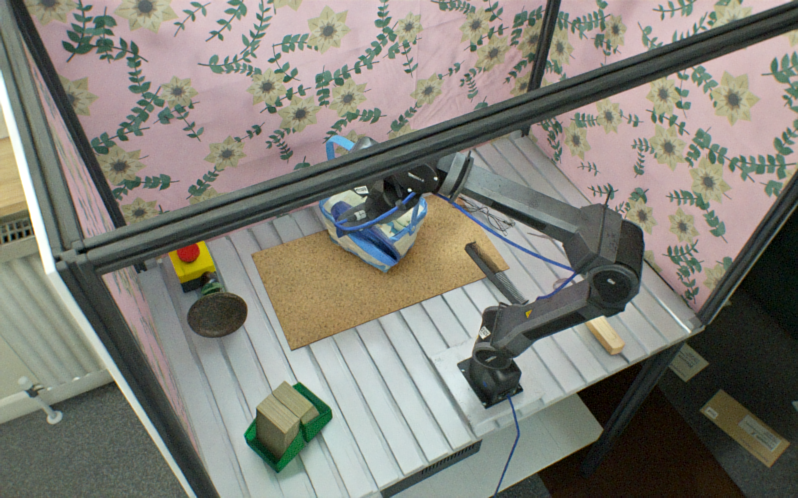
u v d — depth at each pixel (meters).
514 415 1.118
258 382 1.179
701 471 1.912
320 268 1.330
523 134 1.575
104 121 1.071
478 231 1.397
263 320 1.258
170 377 1.105
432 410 1.152
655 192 1.268
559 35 1.360
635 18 1.163
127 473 1.886
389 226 1.377
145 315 1.088
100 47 0.983
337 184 0.510
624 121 1.276
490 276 1.321
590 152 1.400
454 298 1.296
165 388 0.925
